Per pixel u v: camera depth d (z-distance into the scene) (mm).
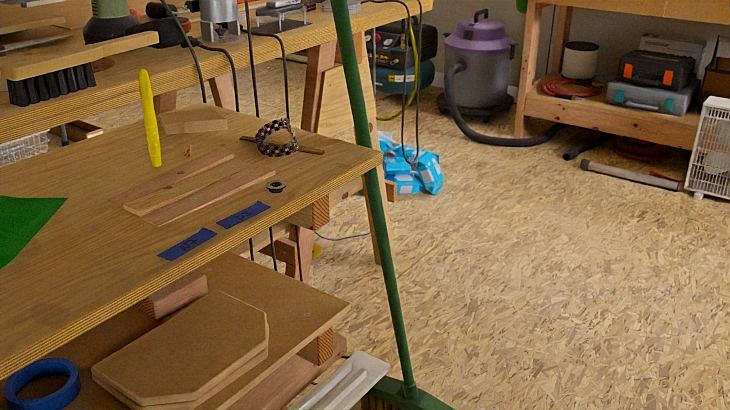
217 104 2271
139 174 972
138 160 1017
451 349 1866
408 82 3601
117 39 1185
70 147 1063
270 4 1510
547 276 2193
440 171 2755
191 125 1114
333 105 1755
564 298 2083
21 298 698
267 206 876
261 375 976
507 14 3611
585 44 3324
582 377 1766
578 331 1938
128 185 940
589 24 3378
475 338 1909
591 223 2512
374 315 2005
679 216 2561
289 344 1035
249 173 961
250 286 1175
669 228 2478
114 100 1157
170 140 1090
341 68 1741
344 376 1305
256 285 1178
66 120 1094
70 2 1792
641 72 2915
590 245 2369
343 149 1056
